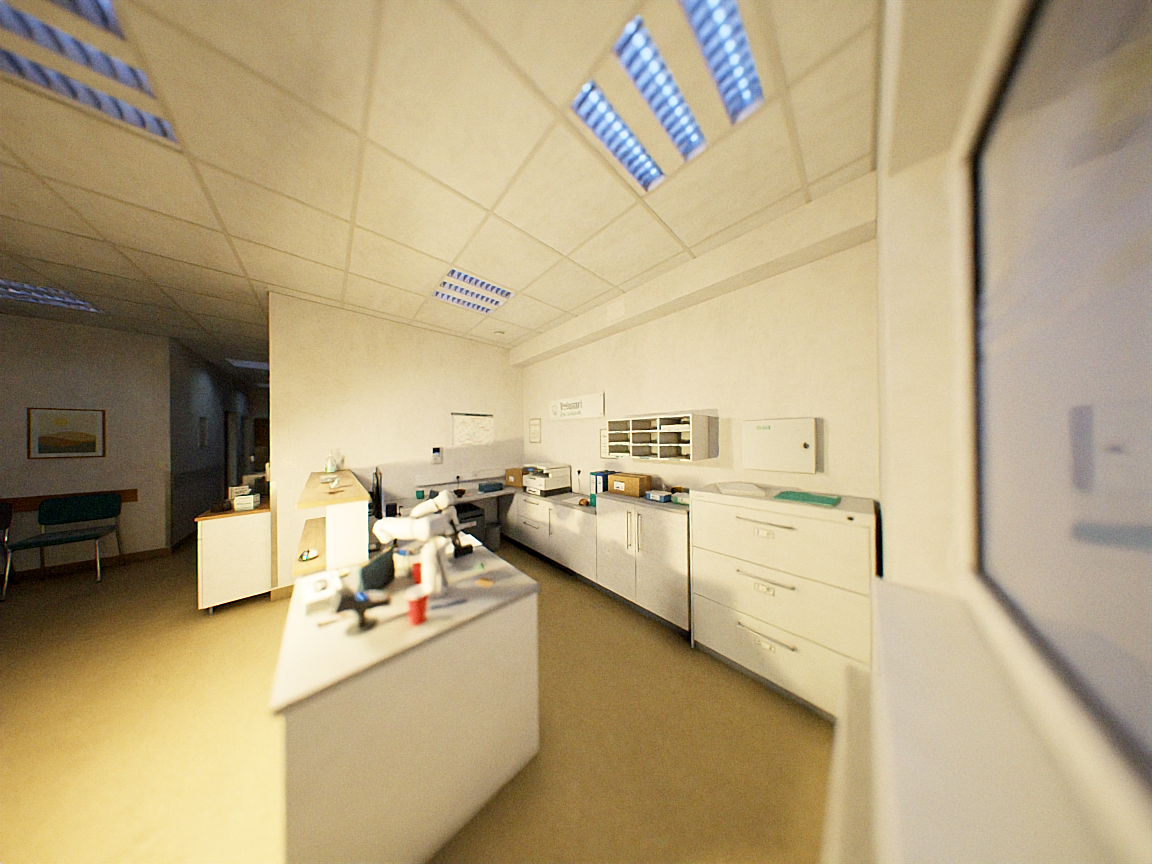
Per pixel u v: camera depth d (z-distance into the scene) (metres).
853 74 0.962
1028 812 0.321
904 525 0.814
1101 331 0.317
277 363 2.347
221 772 1.122
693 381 2.167
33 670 1.636
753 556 1.502
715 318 2.042
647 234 1.713
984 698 0.459
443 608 1.032
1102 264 0.314
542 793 1.045
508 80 0.969
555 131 1.132
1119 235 0.293
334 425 2.596
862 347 1.484
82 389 2.927
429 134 1.138
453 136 1.146
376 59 0.909
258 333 3.227
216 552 2.142
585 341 2.943
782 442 1.681
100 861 0.887
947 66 0.581
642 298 2.269
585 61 0.922
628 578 2.115
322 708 0.716
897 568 0.824
